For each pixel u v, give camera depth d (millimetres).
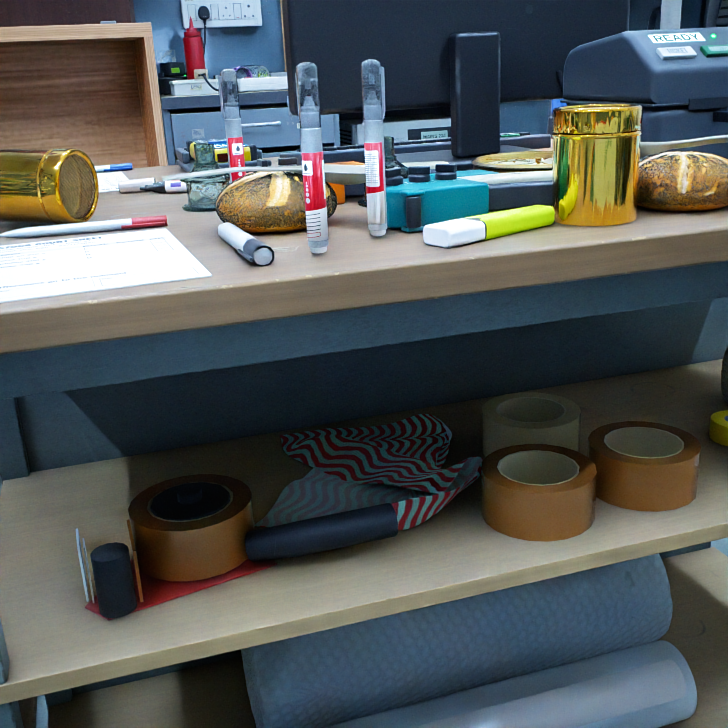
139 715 1036
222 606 716
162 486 813
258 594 730
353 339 645
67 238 762
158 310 561
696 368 1193
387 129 2620
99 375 596
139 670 665
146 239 733
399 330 654
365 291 600
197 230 770
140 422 1000
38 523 865
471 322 670
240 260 640
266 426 1048
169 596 730
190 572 745
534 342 1126
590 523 806
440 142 1251
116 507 889
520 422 924
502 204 760
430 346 1083
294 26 1005
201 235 745
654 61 847
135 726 1019
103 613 703
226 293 571
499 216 676
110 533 839
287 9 1004
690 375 1168
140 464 984
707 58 862
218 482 815
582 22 1113
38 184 794
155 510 766
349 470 929
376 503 868
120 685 1089
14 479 963
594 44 930
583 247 641
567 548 775
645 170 742
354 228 742
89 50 1814
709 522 806
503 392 1134
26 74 1785
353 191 883
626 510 834
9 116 1796
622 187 691
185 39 2518
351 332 643
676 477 821
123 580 696
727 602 1192
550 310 688
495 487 796
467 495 878
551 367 1145
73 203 860
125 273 611
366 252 646
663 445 890
